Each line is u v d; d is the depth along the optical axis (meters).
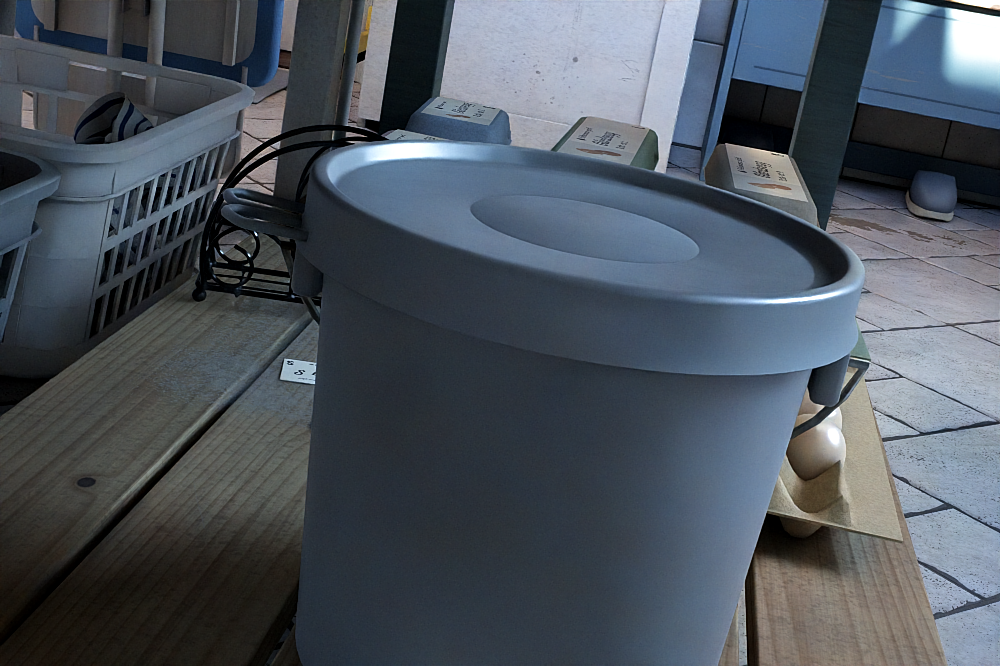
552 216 0.613
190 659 0.626
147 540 0.719
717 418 0.540
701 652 0.599
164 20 2.003
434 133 1.549
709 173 1.650
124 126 1.699
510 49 2.864
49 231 1.367
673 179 0.698
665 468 0.539
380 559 0.570
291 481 0.811
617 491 0.537
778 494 0.826
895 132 3.337
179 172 1.583
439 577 0.557
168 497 0.766
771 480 0.591
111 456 0.801
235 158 2.086
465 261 0.506
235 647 0.641
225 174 2.097
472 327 0.508
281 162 1.854
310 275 0.612
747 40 2.959
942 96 2.937
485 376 0.525
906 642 0.755
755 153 1.680
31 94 2.722
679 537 0.556
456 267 0.508
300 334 1.043
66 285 1.403
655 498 0.543
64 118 2.104
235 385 0.934
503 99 2.893
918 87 2.939
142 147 1.397
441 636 0.564
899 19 2.908
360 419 0.564
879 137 3.345
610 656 0.567
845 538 0.868
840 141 1.743
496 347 0.520
